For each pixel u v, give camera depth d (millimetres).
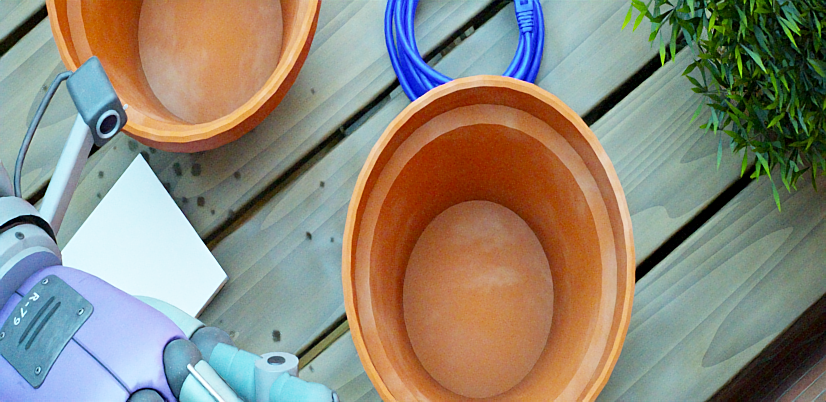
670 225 1060
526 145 965
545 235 1036
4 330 601
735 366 1050
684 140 1066
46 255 624
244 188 1063
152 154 1065
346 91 1070
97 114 676
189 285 1036
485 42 1074
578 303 989
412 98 1064
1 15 1076
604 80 1071
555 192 986
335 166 1064
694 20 949
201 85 1063
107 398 557
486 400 1028
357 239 938
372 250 949
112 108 680
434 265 1050
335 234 1059
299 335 1052
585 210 955
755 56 867
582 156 942
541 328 1045
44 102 686
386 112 1069
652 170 1064
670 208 1061
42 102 686
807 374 1053
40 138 1067
